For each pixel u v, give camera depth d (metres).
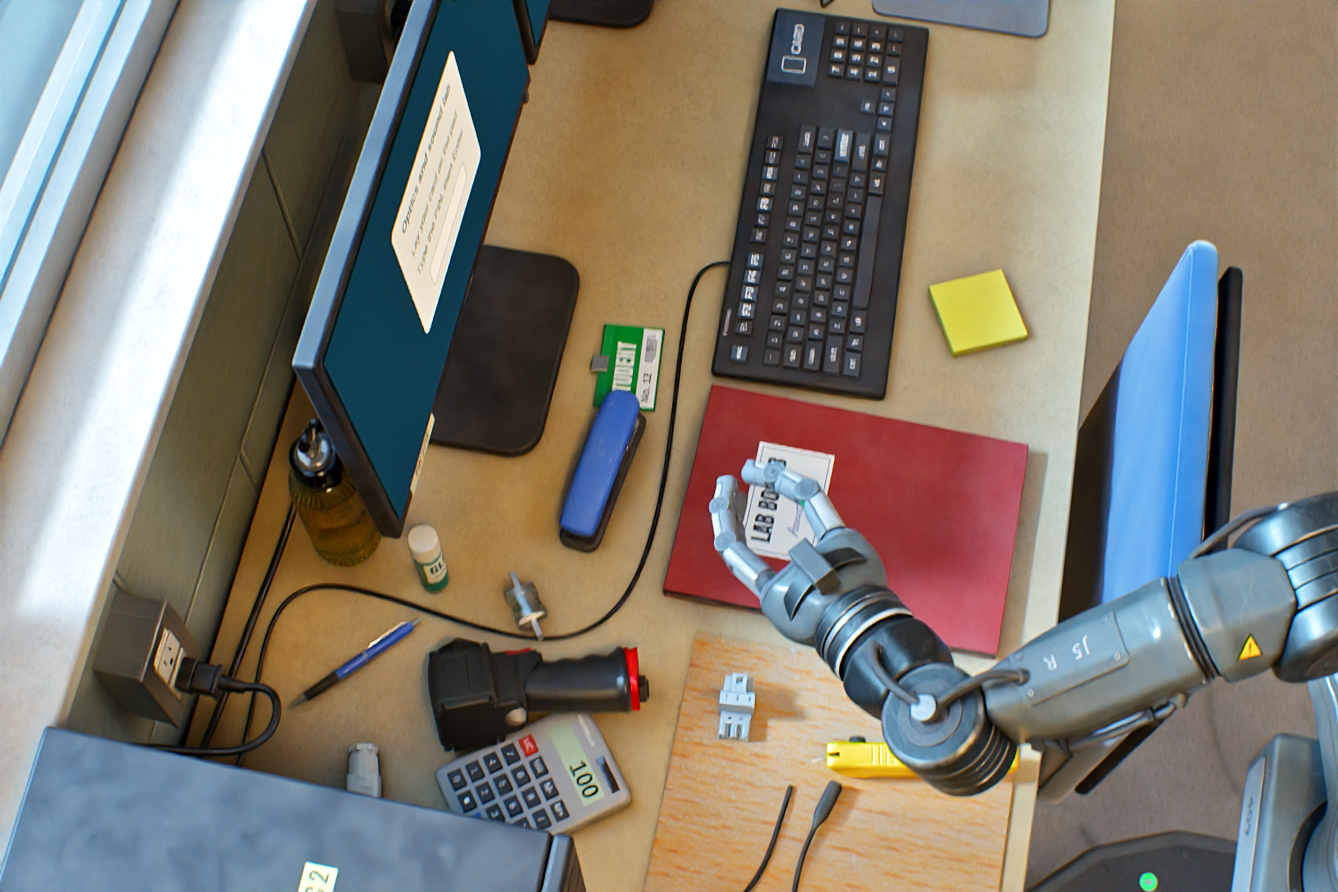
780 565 1.667
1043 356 1.779
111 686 1.414
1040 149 1.889
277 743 1.611
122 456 1.359
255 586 1.679
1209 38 2.885
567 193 1.867
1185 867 2.048
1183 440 1.565
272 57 1.525
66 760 1.233
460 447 1.732
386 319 1.463
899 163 1.862
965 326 1.783
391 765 1.602
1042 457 1.731
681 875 1.554
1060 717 1.017
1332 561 0.987
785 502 1.695
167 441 1.473
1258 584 0.993
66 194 1.412
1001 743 1.050
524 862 1.202
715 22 1.965
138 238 1.446
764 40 1.953
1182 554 1.516
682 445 1.739
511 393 1.751
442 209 1.570
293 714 1.623
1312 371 2.612
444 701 1.548
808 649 1.648
